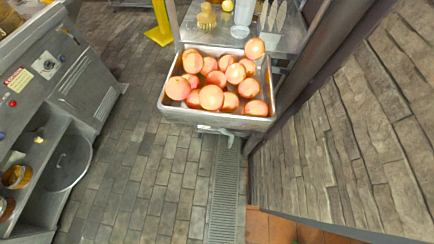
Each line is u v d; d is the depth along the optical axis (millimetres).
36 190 908
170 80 353
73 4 937
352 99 301
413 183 175
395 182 197
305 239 960
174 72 426
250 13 500
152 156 1195
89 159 1029
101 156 1169
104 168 1124
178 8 2411
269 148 781
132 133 1286
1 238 581
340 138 320
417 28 181
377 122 236
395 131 211
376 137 235
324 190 342
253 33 530
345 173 294
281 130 660
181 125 1347
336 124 338
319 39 320
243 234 966
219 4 622
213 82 416
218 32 522
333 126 347
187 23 543
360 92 275
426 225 154
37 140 804
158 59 1759
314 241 955
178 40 487
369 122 252
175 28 449
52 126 884
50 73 756
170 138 1279
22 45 597
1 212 589
